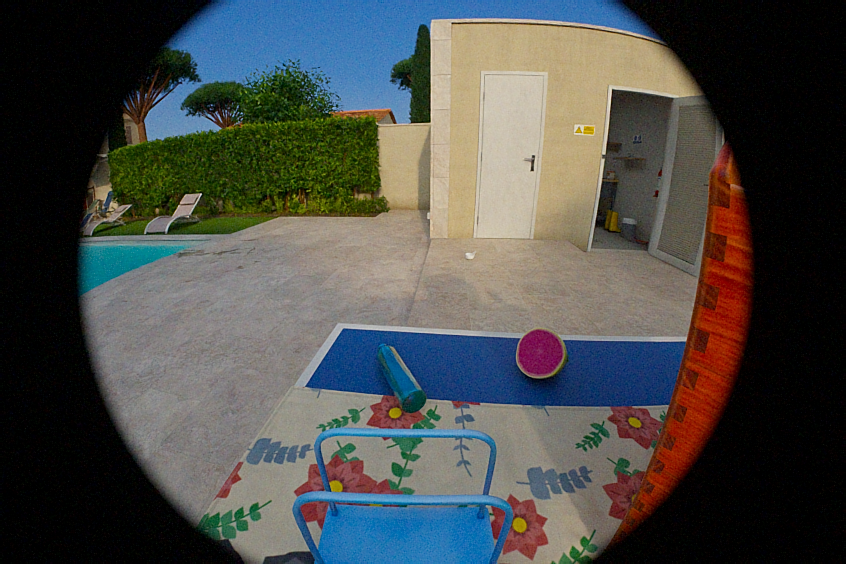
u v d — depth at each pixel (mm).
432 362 557
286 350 1859
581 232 3798
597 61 3076
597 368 525
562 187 3637
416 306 2103
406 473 347
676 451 154
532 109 3363
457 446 384
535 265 2918
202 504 899
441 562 237
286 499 309
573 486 318
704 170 2762
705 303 129
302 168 7002
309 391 483
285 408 445
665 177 3382
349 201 7052
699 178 2843
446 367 543
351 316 2280
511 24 3068
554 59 3142
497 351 587
